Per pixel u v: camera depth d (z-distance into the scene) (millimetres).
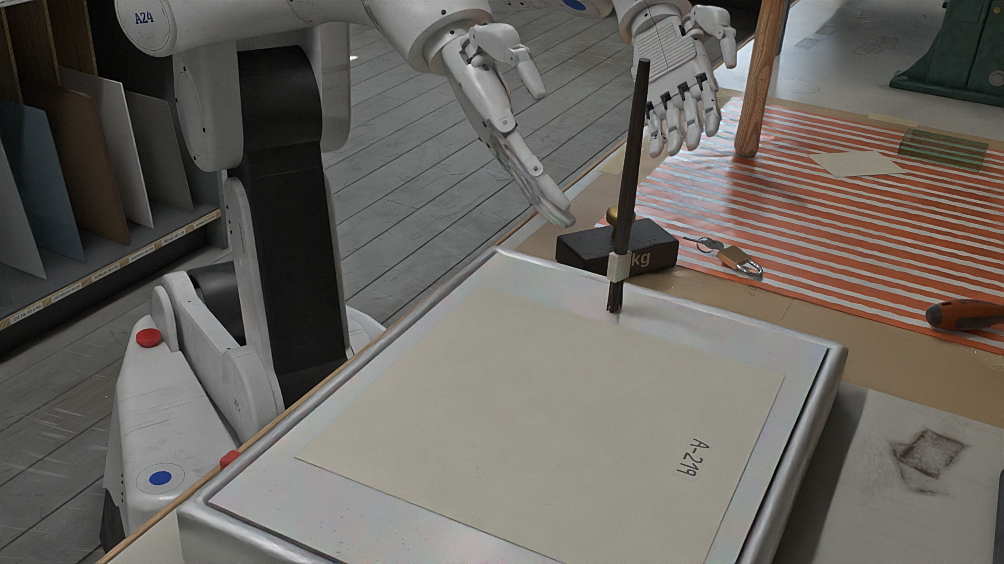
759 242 965
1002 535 617
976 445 707
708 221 1001
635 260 884
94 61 2549
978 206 1063
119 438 1528
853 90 1392
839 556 605
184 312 1646
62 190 2320
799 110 1306
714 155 1156
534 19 5068
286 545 534
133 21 1059
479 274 802
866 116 1300
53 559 1771
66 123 2371
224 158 1303
